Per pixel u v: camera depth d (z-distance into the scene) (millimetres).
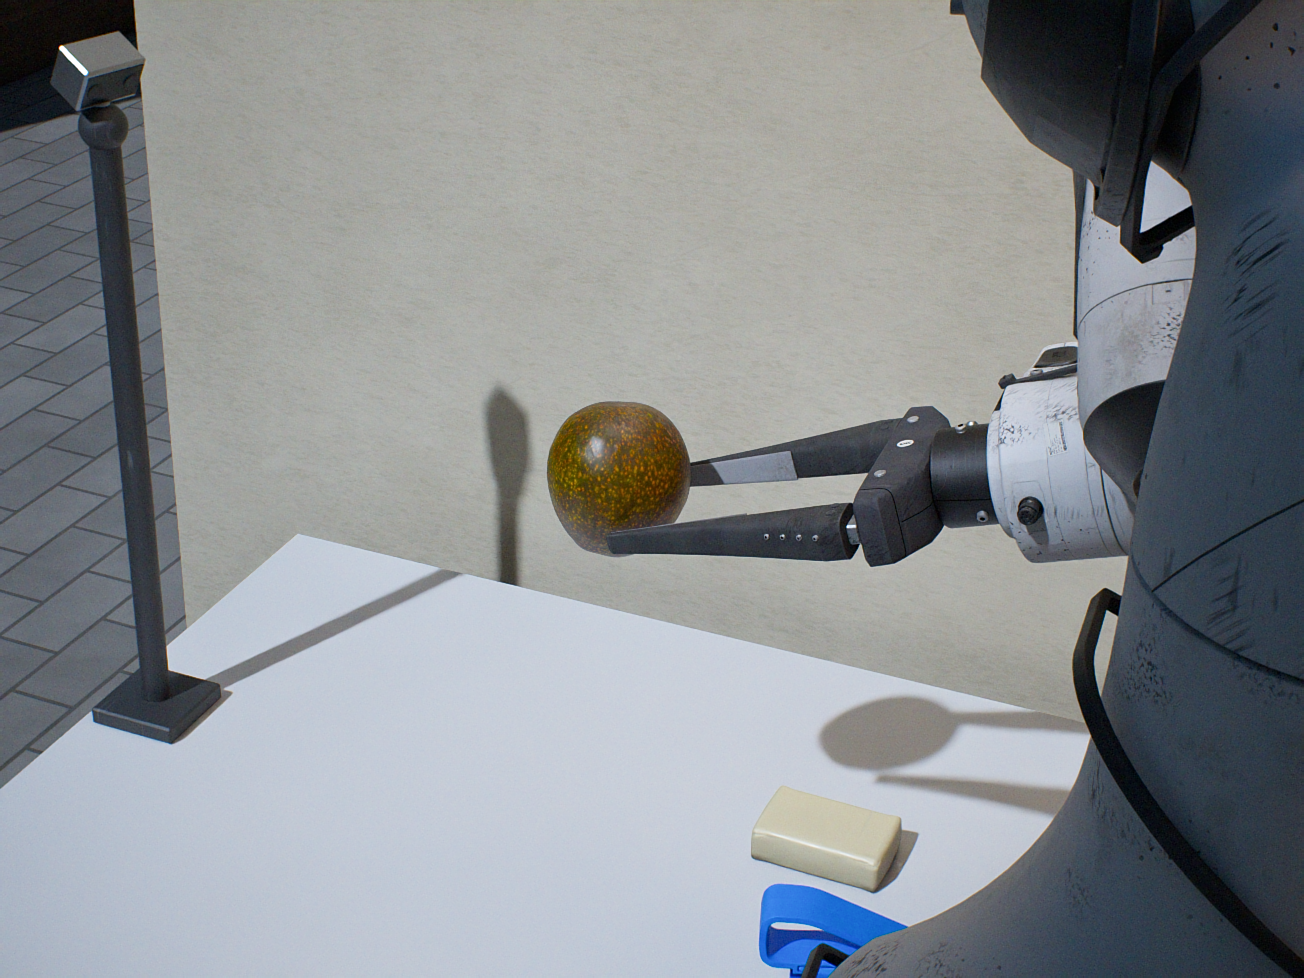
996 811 1321
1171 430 475
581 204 1447
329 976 1169
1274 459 444
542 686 1429
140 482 1303
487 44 1424
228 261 1587
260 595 1522
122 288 1243
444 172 1480
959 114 1314
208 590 1739
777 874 1260
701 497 1510
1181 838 488
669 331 1462
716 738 1382
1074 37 478
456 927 1209
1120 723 507
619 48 1386
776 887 1140
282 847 1268
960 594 1460
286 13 1475
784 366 1438
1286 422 440
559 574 1590
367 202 1516
